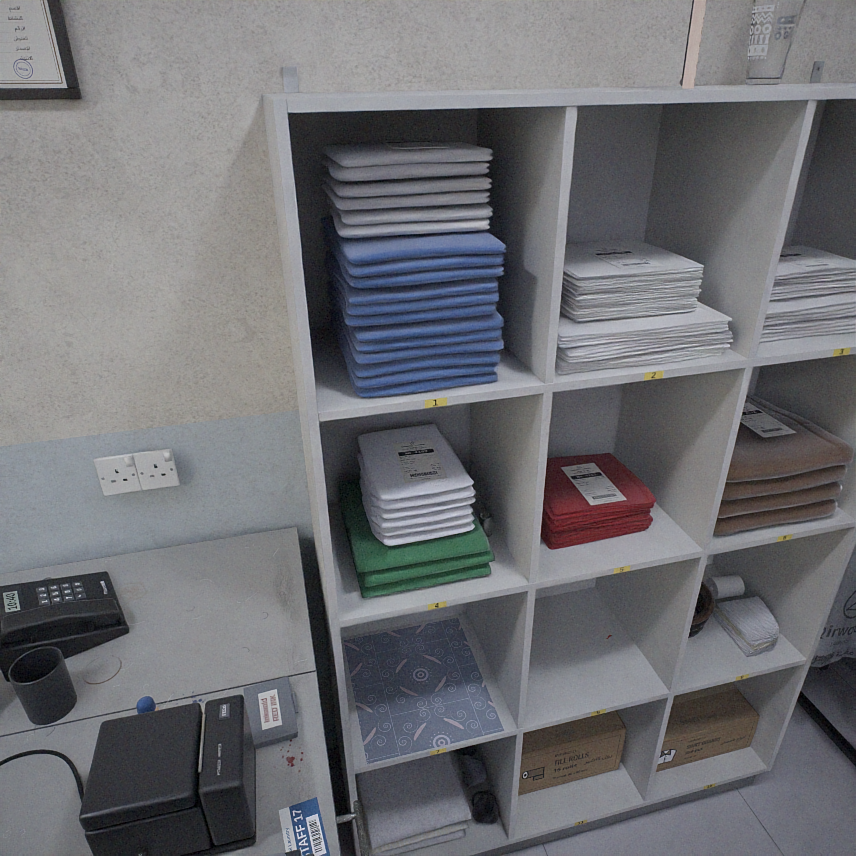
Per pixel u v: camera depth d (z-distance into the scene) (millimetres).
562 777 1750
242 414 1353
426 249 923
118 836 790
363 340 958
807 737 2010
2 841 871
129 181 1109
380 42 1109
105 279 1170
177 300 1217
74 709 1054
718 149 1135
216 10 1032
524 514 1219
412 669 1591
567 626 1711
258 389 1337
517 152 1036
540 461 1119
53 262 1136
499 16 1137
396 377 1001
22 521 1338
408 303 952
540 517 1177
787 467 1307
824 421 1459
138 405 1289
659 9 1198
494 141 1126
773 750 1767
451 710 1486
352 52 1106
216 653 1154
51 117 1042
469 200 961
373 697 1521
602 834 1760
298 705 1055
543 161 949
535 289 1036
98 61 1024
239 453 1391
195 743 848
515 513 1268
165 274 1191
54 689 1013
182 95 1072
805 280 1208
